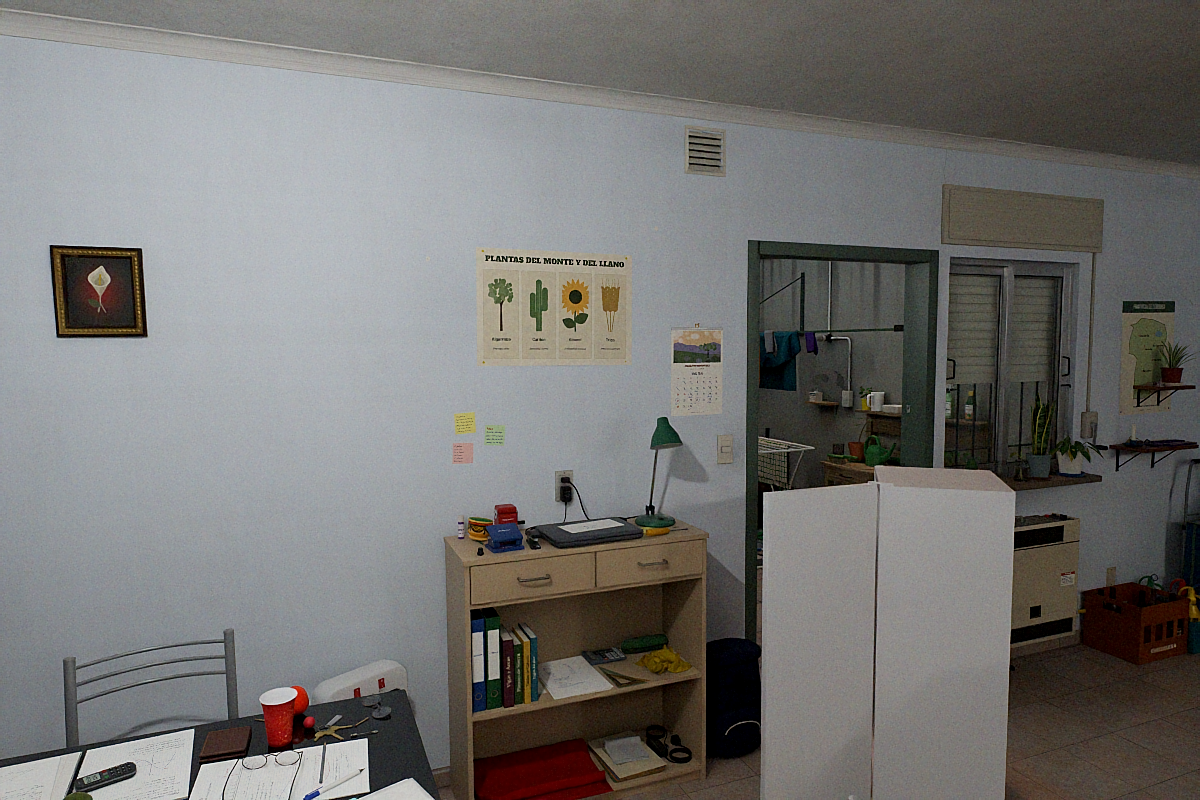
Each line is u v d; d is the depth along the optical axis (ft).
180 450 7.872
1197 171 13.672
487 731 9.294
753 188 10.261
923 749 8.458
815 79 8.944
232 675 6.991
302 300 8.217
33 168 7.236
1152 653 12.576
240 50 7.777
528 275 9.146
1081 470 13.139
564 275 9.315
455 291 8.836
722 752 9.607
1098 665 12.486
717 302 10.171
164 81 7.593
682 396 10.055
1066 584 12.389
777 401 21.493
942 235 11.538
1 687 7.424
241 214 7.936
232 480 8.077
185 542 7.948
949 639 8.287
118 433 7.651
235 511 8.109
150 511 7.806
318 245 8.240
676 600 9.718
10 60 7.113
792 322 20.718
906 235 11.318
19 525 7.389
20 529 7.394
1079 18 7.303
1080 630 13.389
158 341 7.729
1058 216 12.390
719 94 9.459
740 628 10.673
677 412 10.044
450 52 8.043
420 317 8.705
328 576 8.517
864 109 10.108
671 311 9.919
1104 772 9.390
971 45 7.950
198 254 7.811
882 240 11.153
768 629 8.023
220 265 7.894
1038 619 12.195
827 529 8.213
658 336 9.873
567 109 9.197
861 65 8.502
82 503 7.575
